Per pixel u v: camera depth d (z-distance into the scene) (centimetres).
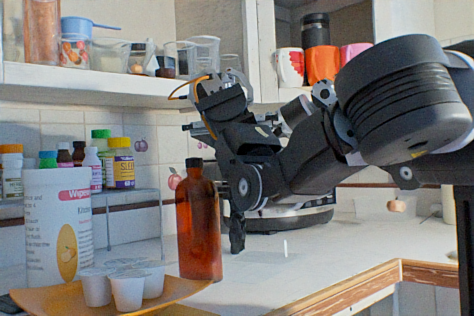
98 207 119.5
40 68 78.9
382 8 121.7
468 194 51.6
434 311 87.7
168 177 135.5
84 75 84.7
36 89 92.0
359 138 43.0
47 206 70.8
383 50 40.6
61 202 71.3
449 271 82.8
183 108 138.2
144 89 94.1
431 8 142.2
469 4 137.1
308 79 125.1
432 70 40.3
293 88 120.8
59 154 93.6
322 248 103.2
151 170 131.2
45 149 109.5
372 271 81.5
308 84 134.2
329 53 121.5
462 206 52.4
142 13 131.4
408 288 91.1
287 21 178.2
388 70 39.9
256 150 61.8
